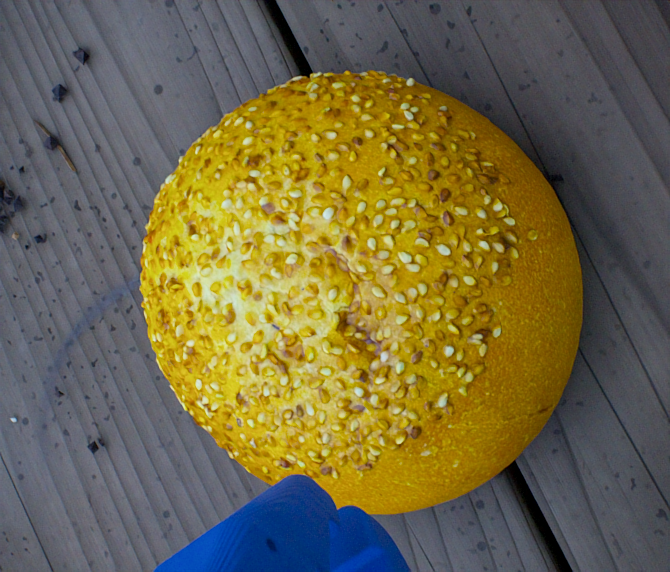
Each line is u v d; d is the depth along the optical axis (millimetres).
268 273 160
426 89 171
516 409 163
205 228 166
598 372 181
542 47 183
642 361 179
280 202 160
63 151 211
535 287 159
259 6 199
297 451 165
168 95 204
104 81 208
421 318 154
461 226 156
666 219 177
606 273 180
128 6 207
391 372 156
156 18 205
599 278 181
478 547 188
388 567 124
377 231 156
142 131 206
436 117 165
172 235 170
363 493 169
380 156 159
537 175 168
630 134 179
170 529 205
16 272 215
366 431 160
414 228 156
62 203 211
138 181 206
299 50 207
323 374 158
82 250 210
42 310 213
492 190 160
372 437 161
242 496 201
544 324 161
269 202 160
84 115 210
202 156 172
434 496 171
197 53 203
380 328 156
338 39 194
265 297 160
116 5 207
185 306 167
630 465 179
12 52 215
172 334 170
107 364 209
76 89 210
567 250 165
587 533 182
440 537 190
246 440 168
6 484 216
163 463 206
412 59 190
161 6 205
